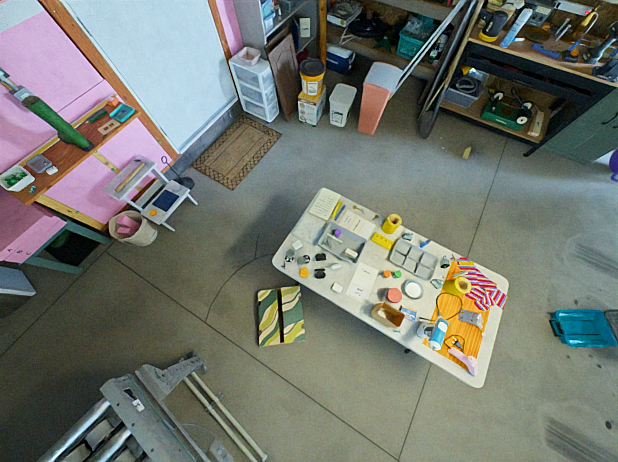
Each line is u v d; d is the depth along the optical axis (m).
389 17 2.706
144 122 1.861
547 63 1.879
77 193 1.693
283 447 1.567
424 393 1.692
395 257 1.324
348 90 2.494
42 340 1.811
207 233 2.173
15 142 1.307
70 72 1.364
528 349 1.809
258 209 2.276
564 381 1.727
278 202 2.308
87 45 1.371
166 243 2.131
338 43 2.771
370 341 1.824
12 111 1.244
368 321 1.192
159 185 2.175
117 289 1.967
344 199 1.475
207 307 1.915
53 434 1.585
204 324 1.864
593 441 1.591
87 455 0.974
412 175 2.447
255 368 1.747
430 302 1.231
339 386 1.705
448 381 1.722
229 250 2.109
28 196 1.261
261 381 1.714
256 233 2.176
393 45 2.656
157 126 1.969
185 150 2.334
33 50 1.208
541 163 2.521
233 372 1.735
